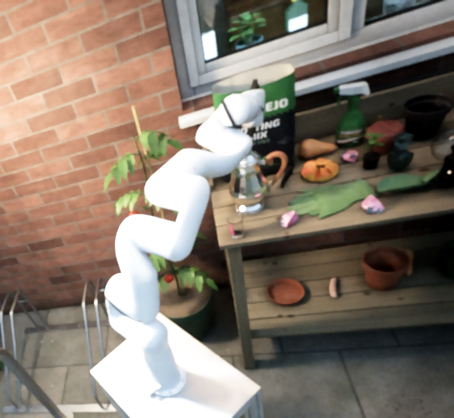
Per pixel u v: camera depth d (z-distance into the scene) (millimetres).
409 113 1209
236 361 1859
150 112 1526
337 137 1350
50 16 1336
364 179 1228
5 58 1462
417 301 1484
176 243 828
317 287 1683
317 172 1296
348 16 1280
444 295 1462
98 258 2177
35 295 2522
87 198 1883
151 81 1440
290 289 1717
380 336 1690
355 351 1686
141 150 1652
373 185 1198
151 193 889
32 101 1568
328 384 1637
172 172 874
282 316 1654
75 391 2081
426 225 1702
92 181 1806
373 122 1380
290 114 1244
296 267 1794
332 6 1279
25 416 2092
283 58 1398
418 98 1245
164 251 850
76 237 2085
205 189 833
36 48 1419
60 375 2192
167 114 1521
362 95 1365
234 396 1109
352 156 1279
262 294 1762
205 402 1128
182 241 830
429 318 1426
